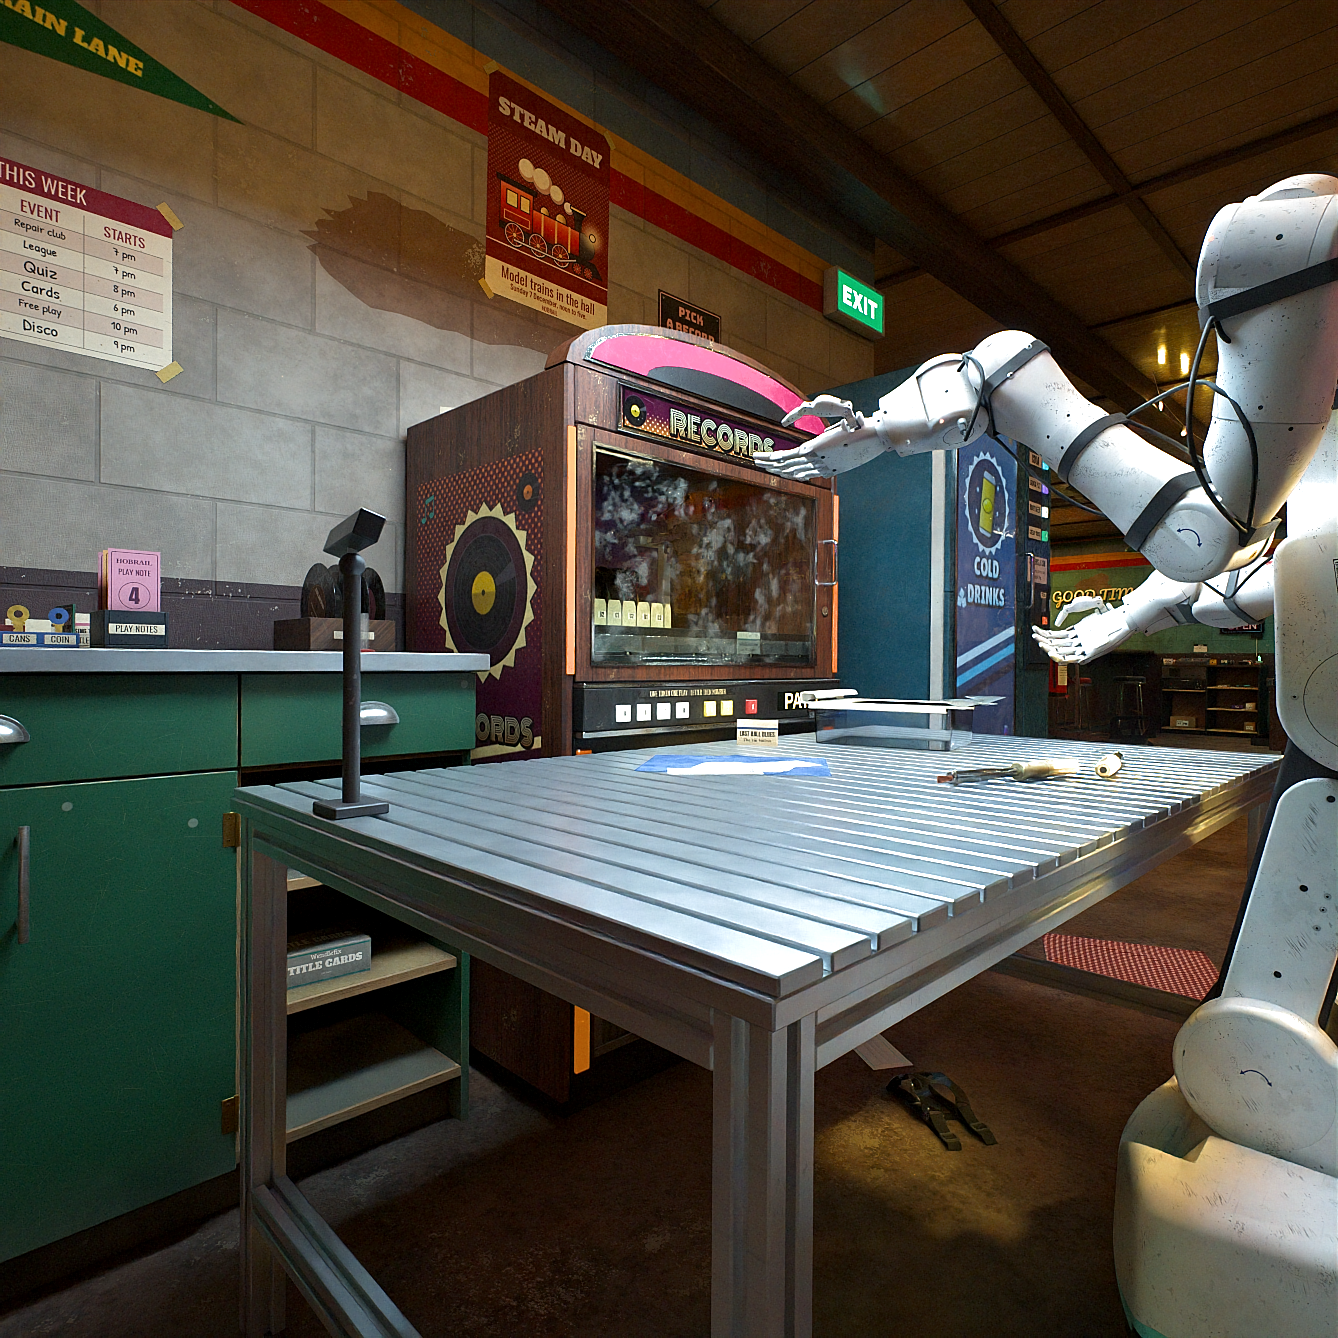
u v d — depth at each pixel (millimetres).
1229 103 2711
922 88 2651
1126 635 1432
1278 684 860
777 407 1968
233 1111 1268
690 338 1765
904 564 2523
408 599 1969
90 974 1137
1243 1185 801
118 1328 1083
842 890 602
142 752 1178
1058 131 2860
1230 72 2569
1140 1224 800
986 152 2980
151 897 1188
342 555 884
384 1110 1511
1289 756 887
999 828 833
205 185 1694
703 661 1837
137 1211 1236
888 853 728
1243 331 747
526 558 1620
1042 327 4161
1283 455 759
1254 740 5826
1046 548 2939
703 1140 1518
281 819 928
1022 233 3497
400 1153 1471
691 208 2709
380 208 1958
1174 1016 1628
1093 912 2933
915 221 3180
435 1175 1409
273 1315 1049
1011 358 957
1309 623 840
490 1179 1399
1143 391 5237
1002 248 3668
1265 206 728
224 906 1257
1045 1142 1520
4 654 1047
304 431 1839
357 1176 1404
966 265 3519
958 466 2439
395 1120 1526
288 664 1294
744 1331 472
